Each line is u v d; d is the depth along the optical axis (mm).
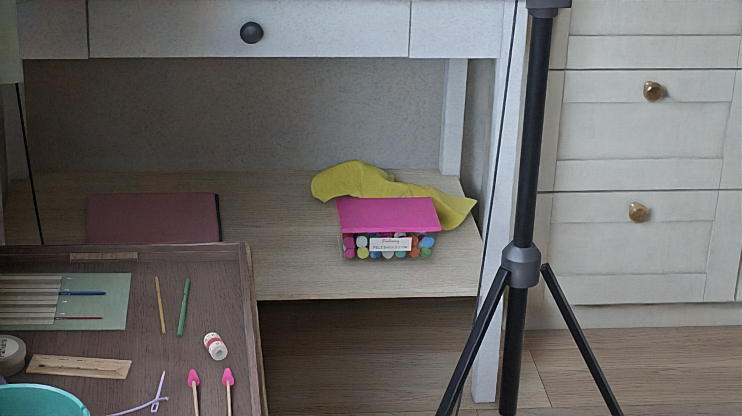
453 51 2487
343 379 2814
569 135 2780
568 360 2902
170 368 1957
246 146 3090
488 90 3074
